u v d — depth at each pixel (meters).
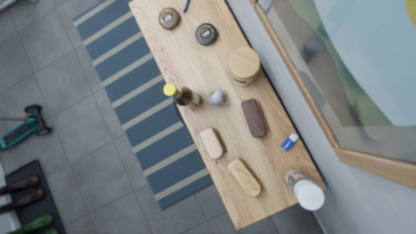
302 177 0.571
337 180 0.585
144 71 1.851
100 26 1.944
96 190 1.851
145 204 1.778
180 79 0.773
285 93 0.659
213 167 0.735
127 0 1.921
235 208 0.715
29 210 1.931
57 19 2.025
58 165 1.922
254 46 0.750
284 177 0.694
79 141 1.906
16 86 2.044
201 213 1.704
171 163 1.761
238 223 0.710
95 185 1.856
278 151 0.706
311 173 0.687
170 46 0.787
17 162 1.988
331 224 1.097
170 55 0.785
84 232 1.842
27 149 1.981
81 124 1.915
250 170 0.716
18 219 1.916
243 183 0.675
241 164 0.681
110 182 1.837
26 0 2.093
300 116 0.624
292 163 0.697
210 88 0.755
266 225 1.625
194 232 1.702
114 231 1.803
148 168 1.788
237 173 0.680
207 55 0.764
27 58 2.047
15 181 1.972
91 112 1.908
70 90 1.954
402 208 0.322
